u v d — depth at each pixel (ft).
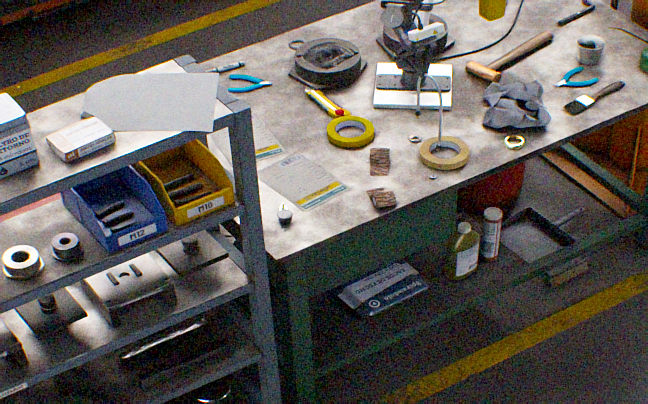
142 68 18.136
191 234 10.970
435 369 14.501
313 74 13.318
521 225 15.925
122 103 10.338
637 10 14.613
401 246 13.266
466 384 14.350
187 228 10.892
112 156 9.928
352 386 14.371
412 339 14.796
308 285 12.915
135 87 10.466
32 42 18.622
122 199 11.089
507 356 14.595
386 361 14.594
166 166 11.348
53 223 10.936
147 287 11.462
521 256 15.585
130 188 11.087
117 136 10.079
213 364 12.601
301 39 13.994
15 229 10.899
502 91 13.150
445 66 13.549
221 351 12.549
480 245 14.870
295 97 13.351
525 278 14.640
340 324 14.141
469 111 13.150
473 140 12.860
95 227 10.624
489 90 13.209
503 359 14.568
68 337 11.461
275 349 12.772
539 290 15.239
